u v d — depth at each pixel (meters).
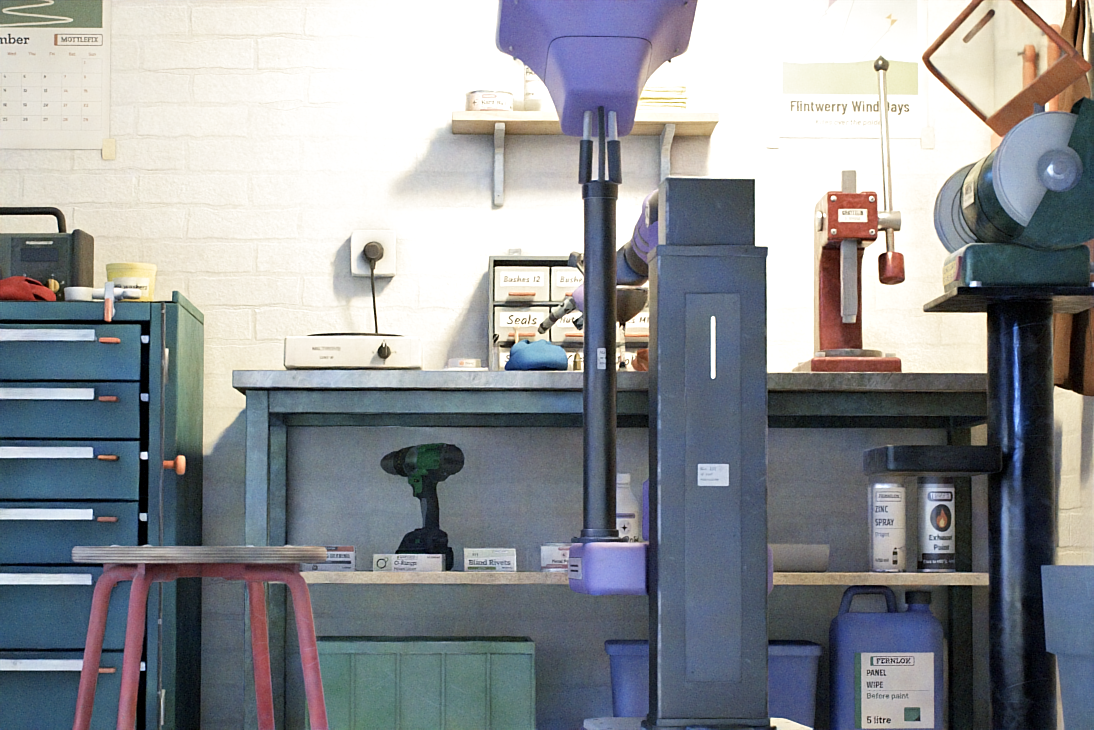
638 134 5.133
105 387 4.600
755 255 3.998
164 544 4.585
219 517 5.088
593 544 4.055
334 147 5.134
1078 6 4.289
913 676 4.638
